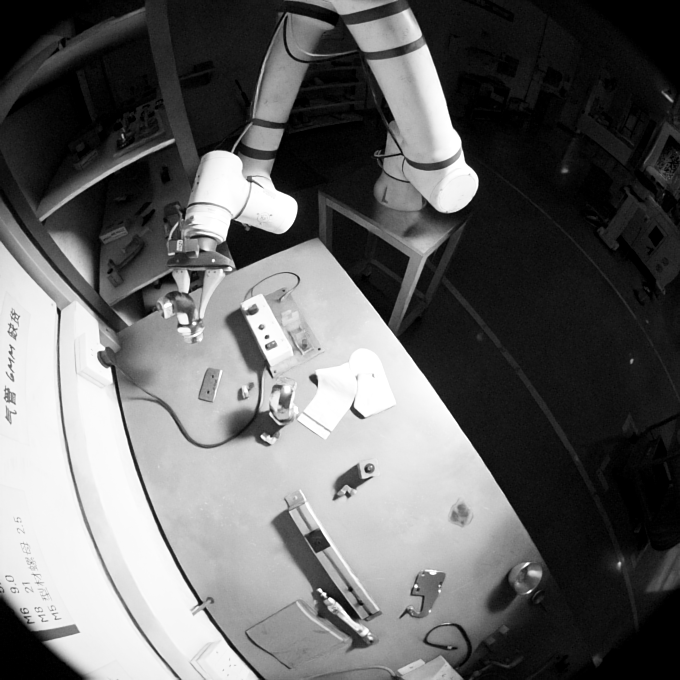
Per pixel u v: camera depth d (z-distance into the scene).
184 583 0.428
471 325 1.712
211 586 0.428
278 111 0.516
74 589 0.147
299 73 0.450
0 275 0.243
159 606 0.248
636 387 1.500
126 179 1.032
